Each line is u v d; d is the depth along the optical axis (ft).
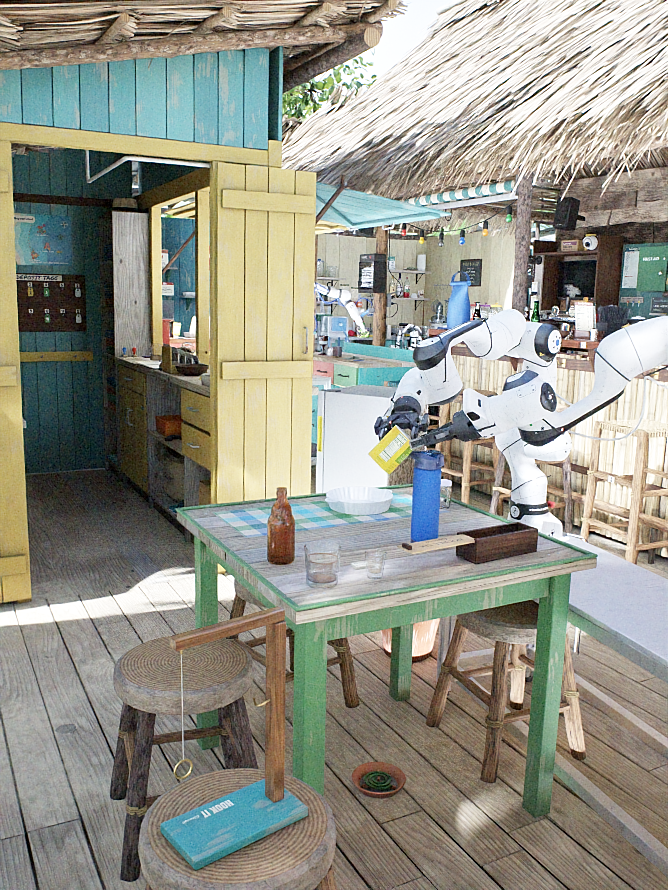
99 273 19.405
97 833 6.568
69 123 10.647
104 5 9.555
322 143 19.817
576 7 14.832
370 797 7.159
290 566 6.108
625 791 7.325
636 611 6.547
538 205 25.504
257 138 11.907
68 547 14.015
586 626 6.511
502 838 6.634
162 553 13.830
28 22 9.663
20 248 18.460
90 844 6.449
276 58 11.944
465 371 18.805
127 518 15.929
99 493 17.861
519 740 7.519
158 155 11.312
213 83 11.458
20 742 7.875
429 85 17.843
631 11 12.112
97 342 19.670
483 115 12.701
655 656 5.759
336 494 8.066
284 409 12.704
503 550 6.384
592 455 12.901
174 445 14.940
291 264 12.327
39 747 7.800
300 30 11.278
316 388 13.105
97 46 10.065
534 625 7.383
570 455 15.902
